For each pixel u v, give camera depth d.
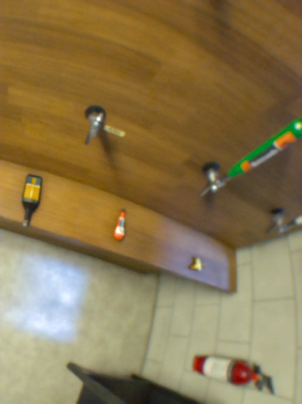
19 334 1.331
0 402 1.178
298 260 0.434
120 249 0.698
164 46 0.257
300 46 0.123
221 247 0.706
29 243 1.531
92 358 1.274
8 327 1.346
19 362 1.271
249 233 0.575
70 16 0.279
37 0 0.267
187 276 0.668
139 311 1.373
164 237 0.716
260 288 0.585
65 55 0.362
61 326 1.349
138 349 1.282
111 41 0.297
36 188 0.748
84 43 0.322
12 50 0.387
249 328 0.580
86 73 0.385
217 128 0.340
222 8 0.152
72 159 0.674
